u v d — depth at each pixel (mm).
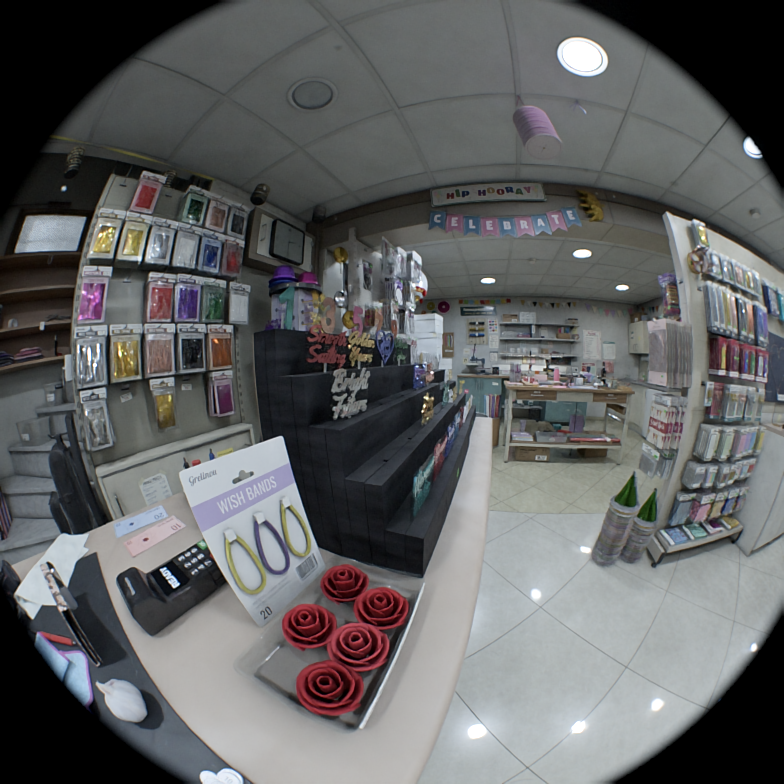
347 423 314
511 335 4372
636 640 390
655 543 812
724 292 433
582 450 2638
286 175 1081
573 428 2762
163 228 614
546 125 423
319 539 337
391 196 1498
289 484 276
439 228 1539
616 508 941
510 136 752
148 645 81
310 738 59
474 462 669
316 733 66
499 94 465
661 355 792
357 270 1737
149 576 160
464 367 5034
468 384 4453
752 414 449
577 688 325
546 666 496
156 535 274
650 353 893
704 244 453
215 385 1066
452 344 5036
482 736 254
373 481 287
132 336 618
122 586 109
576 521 1447
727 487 555
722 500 547
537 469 2424
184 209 675
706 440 639
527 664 538
